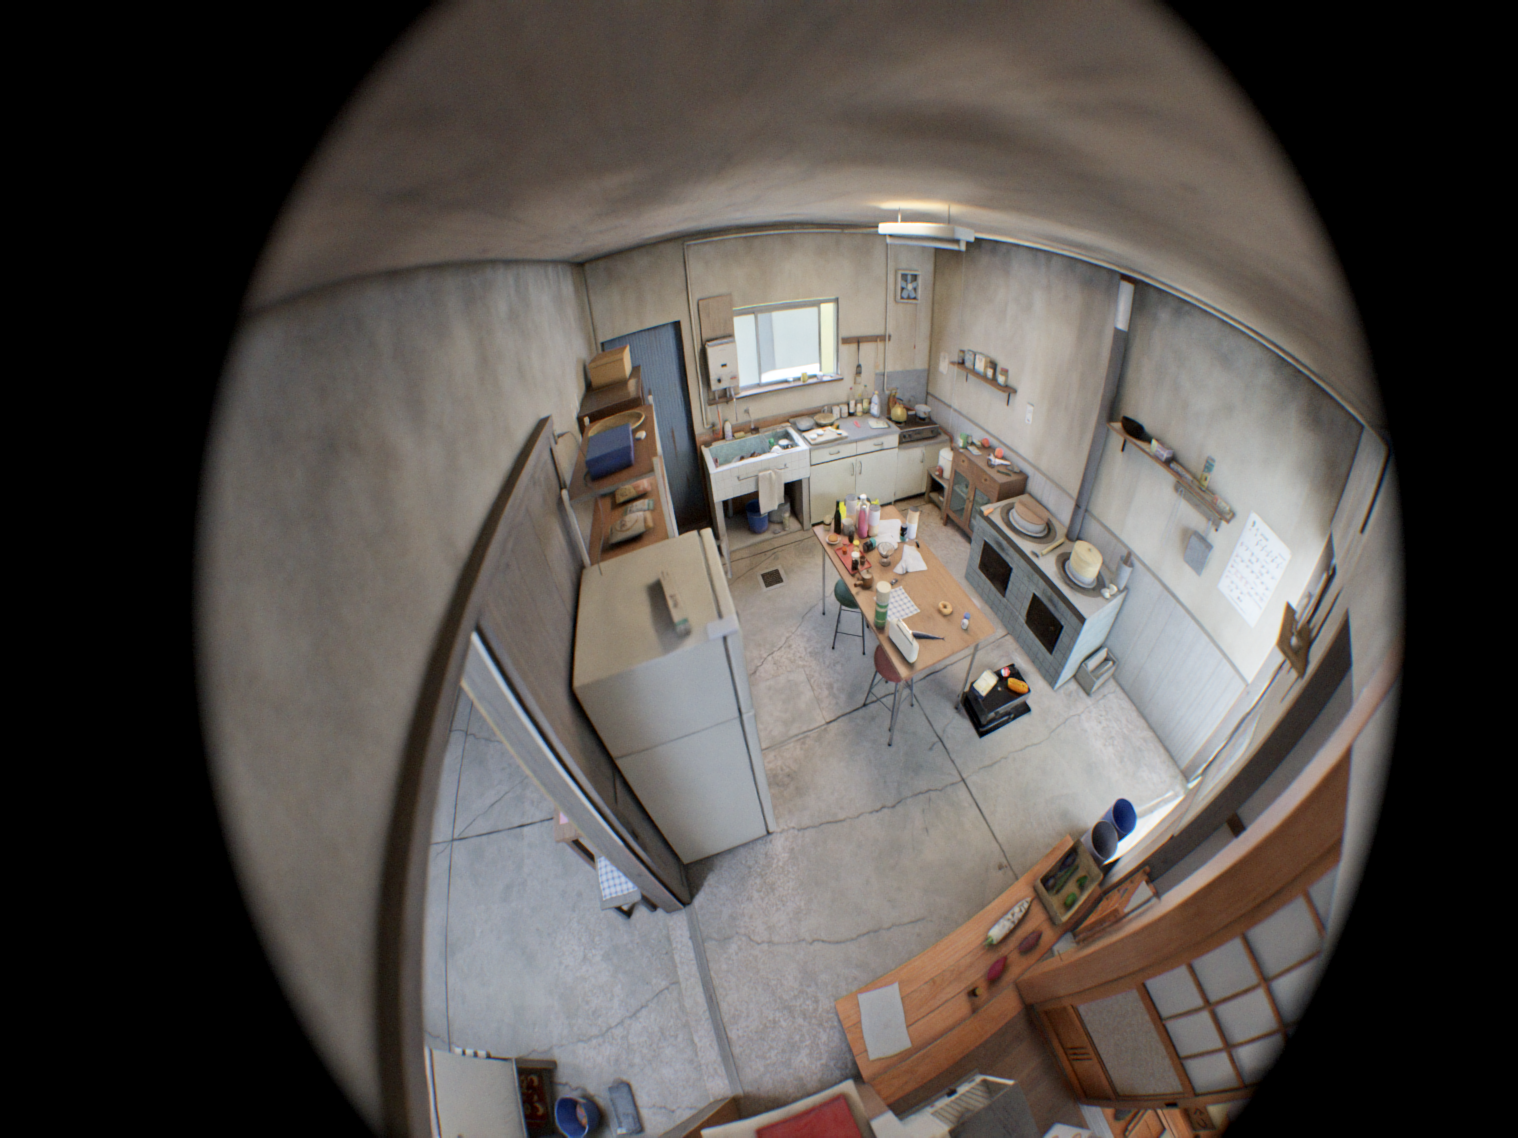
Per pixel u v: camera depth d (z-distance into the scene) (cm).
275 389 14.3
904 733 264.0
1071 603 242.0
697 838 194.2
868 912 189.6
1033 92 22.1
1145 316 171.3
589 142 34.9
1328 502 72.1
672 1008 154.6
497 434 93.3
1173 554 199.4
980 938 151.9
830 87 31.6
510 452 102.8
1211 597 171.3
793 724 274.2
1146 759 219.1
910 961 150.3
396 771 35.5
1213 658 173.2
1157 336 167.8
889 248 337.8
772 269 319.6
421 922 26.7
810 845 218.0
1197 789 117.5
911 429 408.4
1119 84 13.0
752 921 189.1
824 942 180.3
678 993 160.5
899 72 26.0
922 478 445.2
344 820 22.3
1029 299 266.6
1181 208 30.0
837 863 209.8
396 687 39.9
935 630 227.6
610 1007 150.3
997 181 68.1
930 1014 131.8
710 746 154.8
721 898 197.7
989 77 22.3
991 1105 73.8
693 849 200.0
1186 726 199.2
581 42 13.7
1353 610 28.7
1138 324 179.1
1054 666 268.4
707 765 161.1
